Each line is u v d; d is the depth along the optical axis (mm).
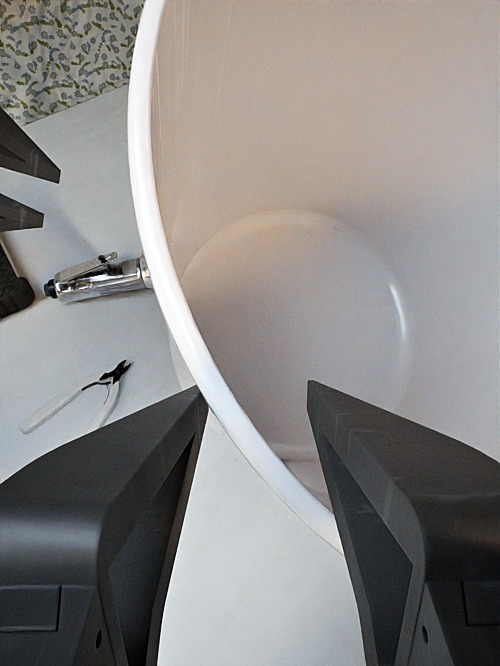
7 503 72
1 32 786
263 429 480
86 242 734
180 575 480
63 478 79
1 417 572
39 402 583
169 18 144
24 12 790
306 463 450
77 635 62
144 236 125
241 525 507
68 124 903
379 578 99
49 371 607
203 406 138
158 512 111
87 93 942
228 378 482
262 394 486
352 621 461
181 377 331
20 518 70
